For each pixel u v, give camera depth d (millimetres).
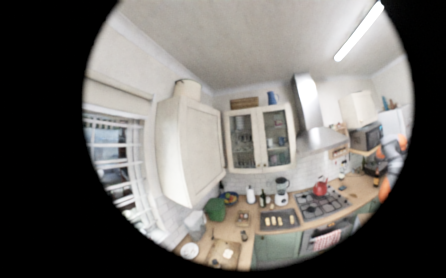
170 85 667
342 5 224
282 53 769
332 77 1174
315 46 637
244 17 425
